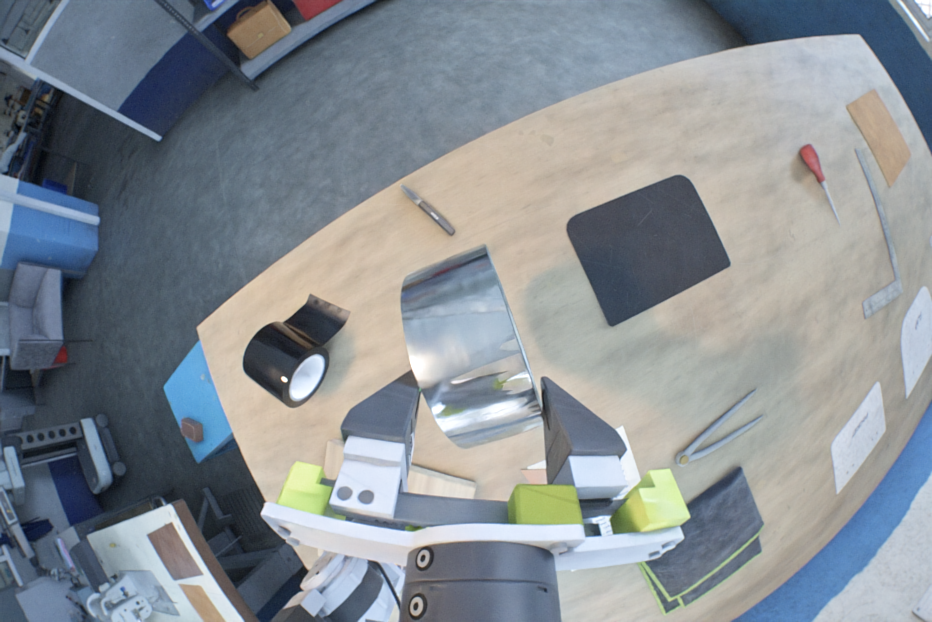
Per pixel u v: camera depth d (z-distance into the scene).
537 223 0.353
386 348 0.367
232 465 1.293
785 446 0.298
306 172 1.303
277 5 1.230
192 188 1.413
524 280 0.352
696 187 0.331
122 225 1.525
